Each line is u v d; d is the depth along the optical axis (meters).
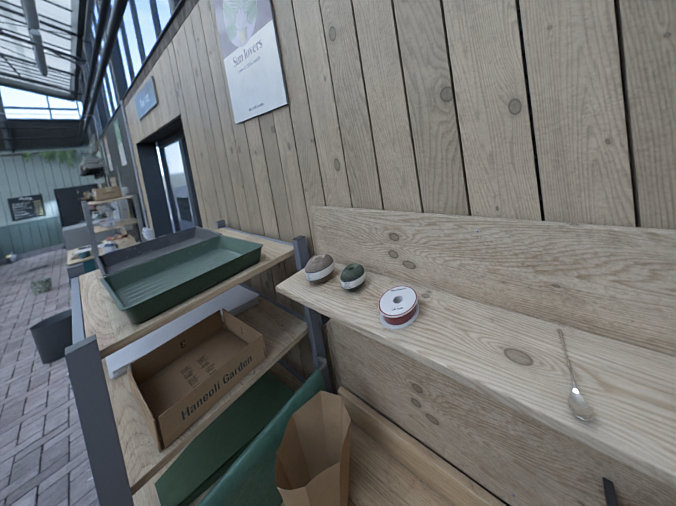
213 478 0.683
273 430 0.630
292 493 0.490
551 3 0.378
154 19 1.799
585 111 0.371
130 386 0.682
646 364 0.328
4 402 1.949
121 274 0.710
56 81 6.390
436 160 0.531
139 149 2.570
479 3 0.438
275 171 0.943
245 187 1.118
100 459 0.428
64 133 7.044
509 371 0.345
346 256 0.725
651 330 0.345
